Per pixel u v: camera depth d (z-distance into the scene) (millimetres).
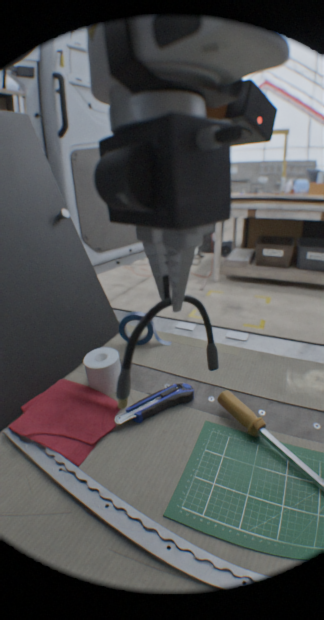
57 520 303
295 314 2159
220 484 348
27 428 432
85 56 1097
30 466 378
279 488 335
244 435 425
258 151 15095
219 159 157
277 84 12809
